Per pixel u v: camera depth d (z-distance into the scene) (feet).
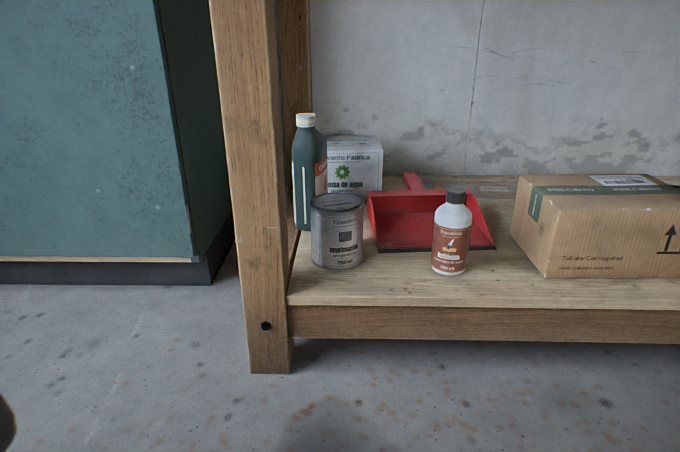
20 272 3.537
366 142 3.732
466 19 3.844
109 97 2.753
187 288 3.523
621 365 2.751
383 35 3.907
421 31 3.889
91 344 2.934
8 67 2.697
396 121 4.204
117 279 3.546
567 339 2.574
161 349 2.885
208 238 3.481
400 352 2.850
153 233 3.123
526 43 3.912
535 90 4.068
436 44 3.928
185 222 3.083
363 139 3.826
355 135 3.950
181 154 2.953
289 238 3.255
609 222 2.477
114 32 2.604
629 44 3.901
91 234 3.136
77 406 2.475
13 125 2.837
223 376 2.667
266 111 2.048
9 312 3.254
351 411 2.430
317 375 2.671
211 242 3.556
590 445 2.246
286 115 3.910
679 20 3.821
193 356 2.824
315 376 2.664
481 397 2.519
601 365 2.750
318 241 2.691
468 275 2.661
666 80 4.014
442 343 2.928
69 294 3.456
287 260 2.544
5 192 3.022
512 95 4.089
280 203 2.279
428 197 3.454
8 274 3.547
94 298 3.406
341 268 2.719
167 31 2.700
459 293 2.490
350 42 3.936
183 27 2.954
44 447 2.246
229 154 2.134
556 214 2.492
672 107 4.107
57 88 2.739
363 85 4.079
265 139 2.101
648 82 4.024
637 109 4.119
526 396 2.526
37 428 2.348
